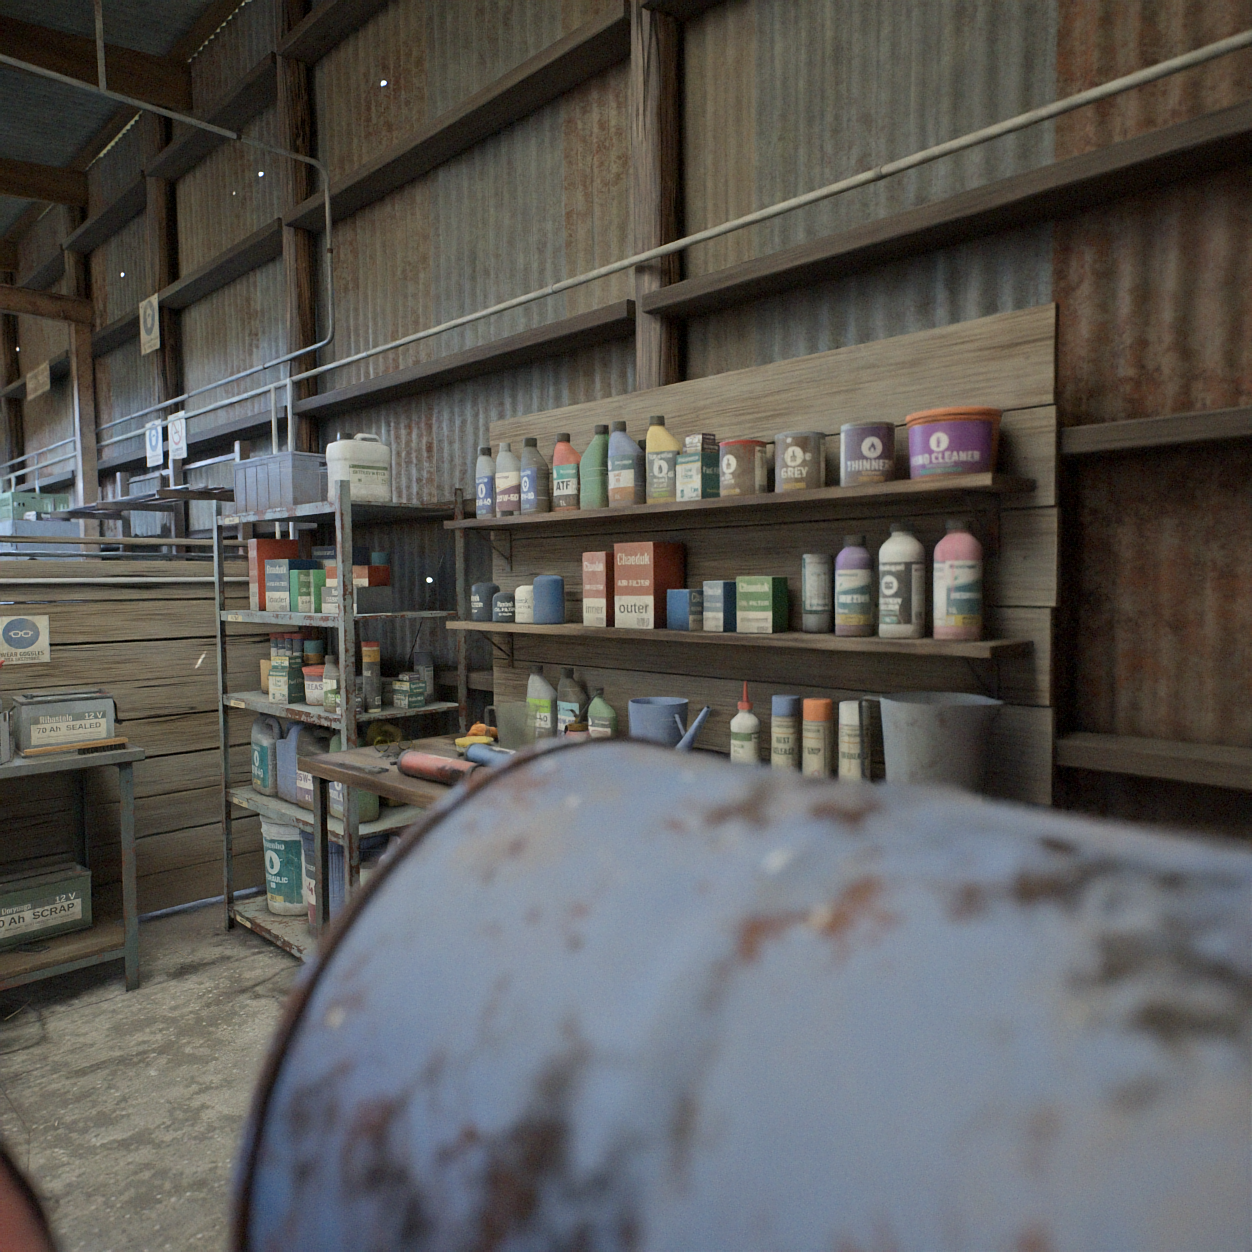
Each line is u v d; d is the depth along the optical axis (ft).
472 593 9.541
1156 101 5.960
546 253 10.128
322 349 13.765
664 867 1.791
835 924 1.519
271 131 14.520
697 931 1.584
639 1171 1.355
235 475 11.637
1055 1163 1.111
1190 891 1.398
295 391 13.447
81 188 20.883
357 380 13.089
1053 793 5.980
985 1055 1.245
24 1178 1.670
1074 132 6.303
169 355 17.291
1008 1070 1.217
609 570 8.084
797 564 7.249
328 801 10.595
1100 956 1.309
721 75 8.365
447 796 2.299
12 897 10.078
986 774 6.250
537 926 1.794
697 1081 1.397
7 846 11.134
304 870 11.533
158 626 12.214
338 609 9.548
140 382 19.243
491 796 2.281
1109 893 1.424
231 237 15.788
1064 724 6.498
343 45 12.863
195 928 12.091
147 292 18.633
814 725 6.763
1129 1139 1.094
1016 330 5.991
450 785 7.330
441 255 11.463
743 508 7.132
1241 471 5.713
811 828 1.741
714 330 8.501
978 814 1.797
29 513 20.007
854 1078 1.298
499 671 10.038
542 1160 1.467
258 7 14.724
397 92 12.020
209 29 15.580
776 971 1.481
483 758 7.823
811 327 7.778
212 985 10.384
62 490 23.584
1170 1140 1.074
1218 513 5.761
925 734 5.636
